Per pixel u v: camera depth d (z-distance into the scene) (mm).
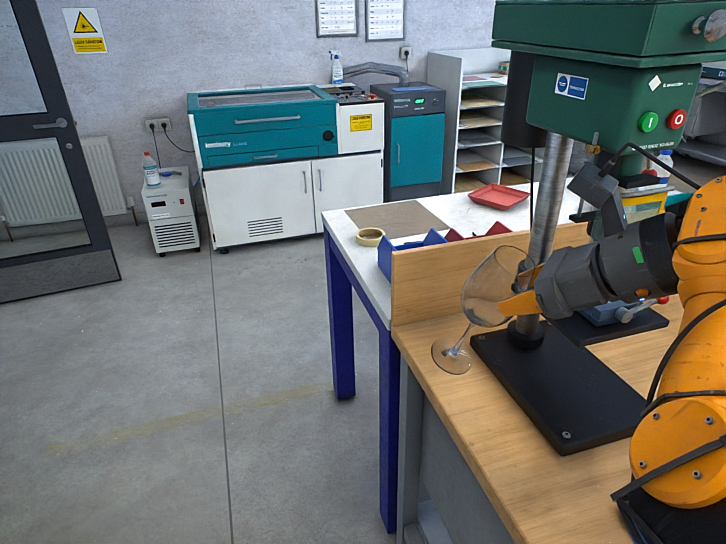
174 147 3860
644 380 1008
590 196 528
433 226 1700
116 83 3546
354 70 3885
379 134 3400
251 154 3199
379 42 3961
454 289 1189
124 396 2265
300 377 2351
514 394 955
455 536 1208
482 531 1043
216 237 3389
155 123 3703
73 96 3506
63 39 3340
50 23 3281
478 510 1045
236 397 2242
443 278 1163
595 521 743
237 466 1912
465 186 4315
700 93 707
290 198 3420
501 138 963
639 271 512
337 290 1923
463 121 3973
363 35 3900
